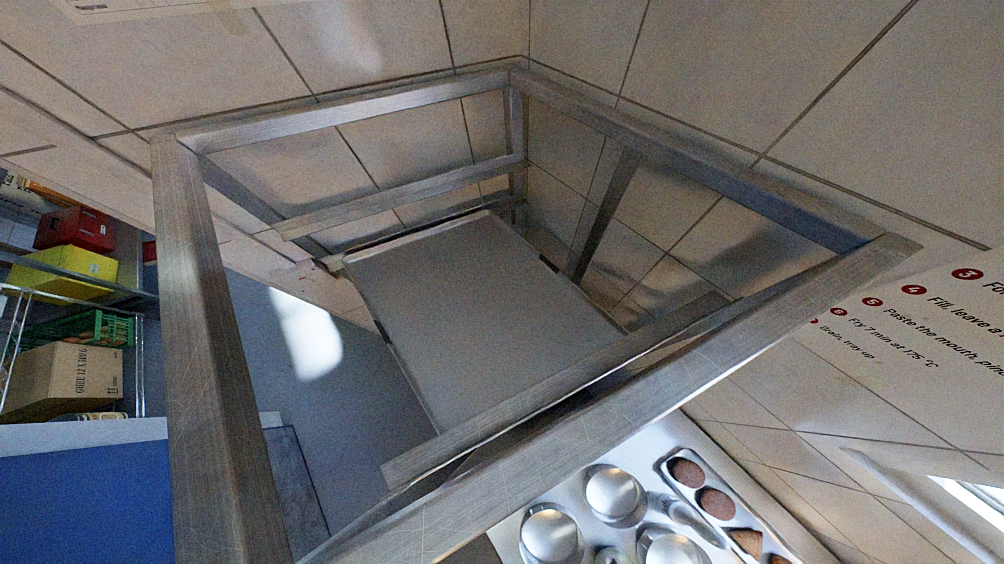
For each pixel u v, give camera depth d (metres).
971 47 0.158
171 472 0.128
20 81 0.255
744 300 0.322
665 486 0.650
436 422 0.379
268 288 2.026
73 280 1.562
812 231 0.229
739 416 0.561
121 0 0.243
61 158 0.306
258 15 0.285
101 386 1.419
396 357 0.421
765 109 0.244
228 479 0.126
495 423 0.286
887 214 0.224
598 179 0.465
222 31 0.283
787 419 0.458
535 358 0.437
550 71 0.406
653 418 0.138
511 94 0.433
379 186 0.516
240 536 0.115
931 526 0.367
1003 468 0.266
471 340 0.456
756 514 0.611
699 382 0.147
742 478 0.657
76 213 1.873
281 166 0.413
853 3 0.179
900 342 0.269
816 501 0.531
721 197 0.321
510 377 0.421
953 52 0.163
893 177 0.210
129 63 0.273
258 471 0.139
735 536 0.583
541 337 0.457
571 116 0.360
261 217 0.417
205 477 0.126
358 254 0.549
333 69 0.347
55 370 1.313
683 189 0.353
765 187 0.239
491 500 0.120
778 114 0.239
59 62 0.255
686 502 0.633
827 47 0.197
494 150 0.567
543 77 0.382
